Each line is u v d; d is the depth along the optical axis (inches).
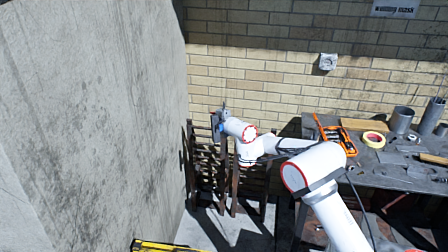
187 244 83.46
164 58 61.05
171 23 62.77
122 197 49.39
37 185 30.32
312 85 73.32
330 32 65.79
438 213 83.98
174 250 47.99
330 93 73.56
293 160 39.17
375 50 66.05
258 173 92.35
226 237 85.00
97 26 37.31
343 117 73.86
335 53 67.91
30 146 28.85
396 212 80.77
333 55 67.14
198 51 74.12
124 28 43.89
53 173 32.44
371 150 64.75
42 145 30.38
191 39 72.77
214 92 79.63
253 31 68.87
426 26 61.58
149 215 62.66
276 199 95.01
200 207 92.92
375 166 61.11
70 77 33.41
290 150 46.80
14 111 26.59
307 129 70.40
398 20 61.95
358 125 69.97
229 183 97.09
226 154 82.88
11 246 35.40
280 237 84.86
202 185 93.66
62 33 31.40
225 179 84.83
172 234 81.67
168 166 71.53
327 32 65.91
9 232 33.64
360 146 65.75
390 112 73.29
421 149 64.68
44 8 28.64
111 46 40.98
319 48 68.13
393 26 62.75
